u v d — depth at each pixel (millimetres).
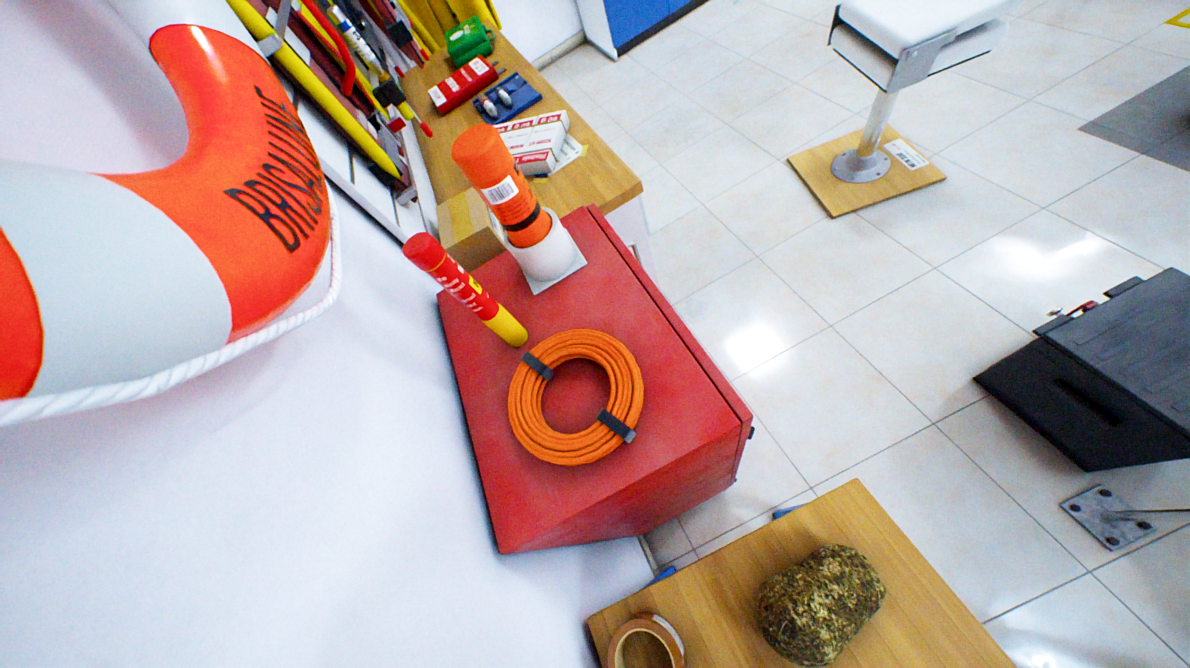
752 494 1249
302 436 311
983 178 1486
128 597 180
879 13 1161
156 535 200
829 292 1477
